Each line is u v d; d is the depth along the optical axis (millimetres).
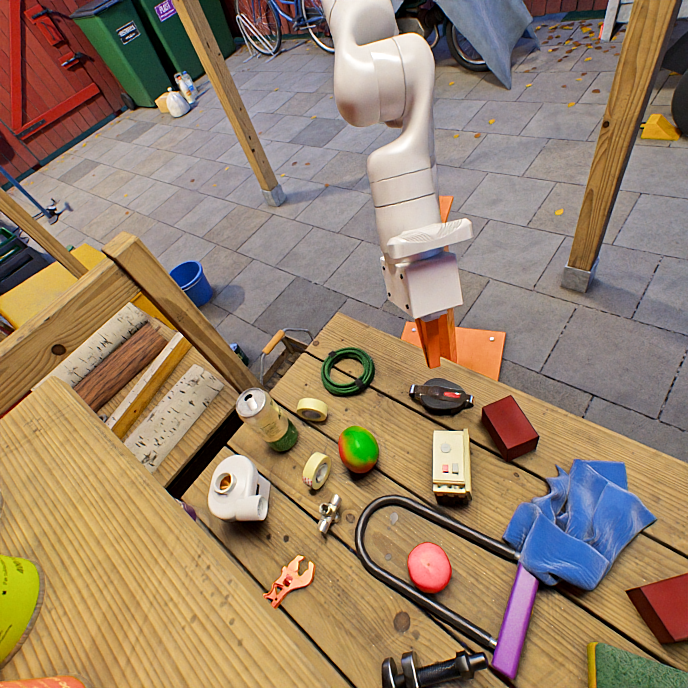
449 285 444
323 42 4659
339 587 572
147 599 237
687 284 1659
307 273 2343
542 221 2084
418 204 428
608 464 569
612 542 503
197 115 4382
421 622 523
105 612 240
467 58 3189
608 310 1686
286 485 683
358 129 3206
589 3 3146
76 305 544
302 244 2519
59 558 268
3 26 4120
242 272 2517
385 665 488
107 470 300
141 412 974
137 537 262
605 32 2115
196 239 2894
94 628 236
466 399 658
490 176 2413
